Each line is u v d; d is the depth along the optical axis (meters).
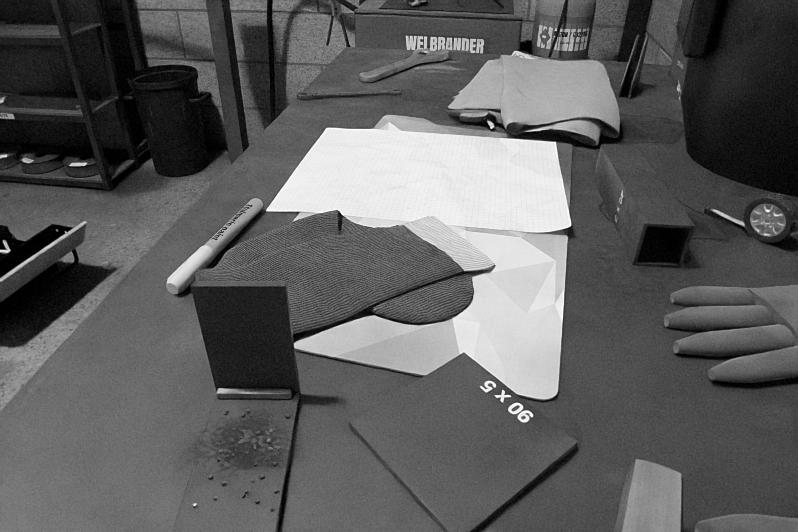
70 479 0.296
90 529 0.272
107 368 0.364
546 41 1.956
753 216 0.497
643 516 0.235
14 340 1.712
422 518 0.280
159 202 2.451
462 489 0.287
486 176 0.593
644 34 2.259
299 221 0.475
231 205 0.547
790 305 0.392
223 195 0.564
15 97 2.469
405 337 0.387
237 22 2.556
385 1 2.031
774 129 0.535
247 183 0.586
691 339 0.373
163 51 2.690
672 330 0.398
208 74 2.719
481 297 0.424
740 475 0.299
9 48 2.501
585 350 0.381
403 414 0.326
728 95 0.554
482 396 0.336
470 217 0.522
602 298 0.428
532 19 2.344
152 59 2.725
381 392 0.350
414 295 0.415
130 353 0.376
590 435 0.322
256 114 2.794
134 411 0.335
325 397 0.346
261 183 0.586
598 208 0.545
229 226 0.488
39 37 2.179
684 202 0.557
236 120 2.422
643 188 0.492
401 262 0.441
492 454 0.304
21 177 2.583
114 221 2.315
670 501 0.240
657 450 0.313
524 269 0.454
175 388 0.351
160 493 0.290
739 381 0.349
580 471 0.302
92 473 0.299
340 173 0.597
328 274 0.420
